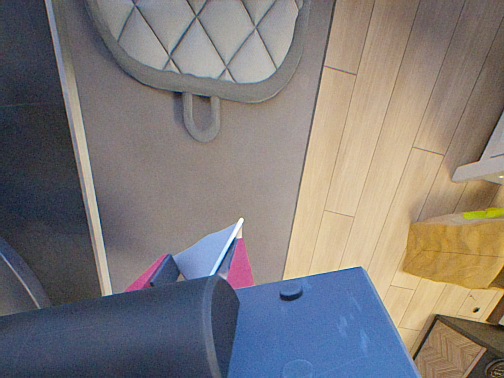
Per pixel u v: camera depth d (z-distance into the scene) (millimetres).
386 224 972
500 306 1128
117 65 153
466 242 772
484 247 735
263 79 151
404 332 1223
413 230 964
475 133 831
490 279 739
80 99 161
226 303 53
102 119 166
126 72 155
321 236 993
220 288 50
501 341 951
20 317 52
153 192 188
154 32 139
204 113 165
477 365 926
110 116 165
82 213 190
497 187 911
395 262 1048
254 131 170
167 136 171
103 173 181
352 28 709
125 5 134
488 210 780
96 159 177
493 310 1159
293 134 171
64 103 158
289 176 183
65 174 177
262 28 138
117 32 140
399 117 809
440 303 1146
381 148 850
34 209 189
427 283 1096
